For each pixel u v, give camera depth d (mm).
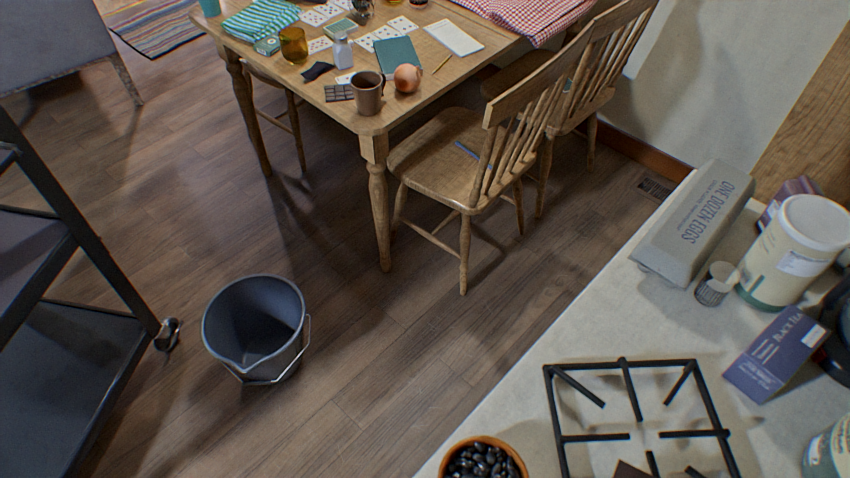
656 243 915
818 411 814
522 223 2140
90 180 2396
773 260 848
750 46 1865
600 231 2211
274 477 1629
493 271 2090
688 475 758
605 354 872
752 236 1021
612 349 878
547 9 1762
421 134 1900
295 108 2235
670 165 2343
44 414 1550
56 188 1270
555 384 841
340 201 2316
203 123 2632
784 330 812
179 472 1638
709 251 930
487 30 1750
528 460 771
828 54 1678
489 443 751
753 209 1062
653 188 2354
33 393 1588
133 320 1738
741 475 758
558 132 1926
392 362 1858
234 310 1787
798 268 826
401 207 1987
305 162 2464
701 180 1005
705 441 787
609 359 867
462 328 1938
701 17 1922
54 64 2351
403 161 1817
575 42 1416
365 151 1612
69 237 1336
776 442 786
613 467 765
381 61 1615
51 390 1594
